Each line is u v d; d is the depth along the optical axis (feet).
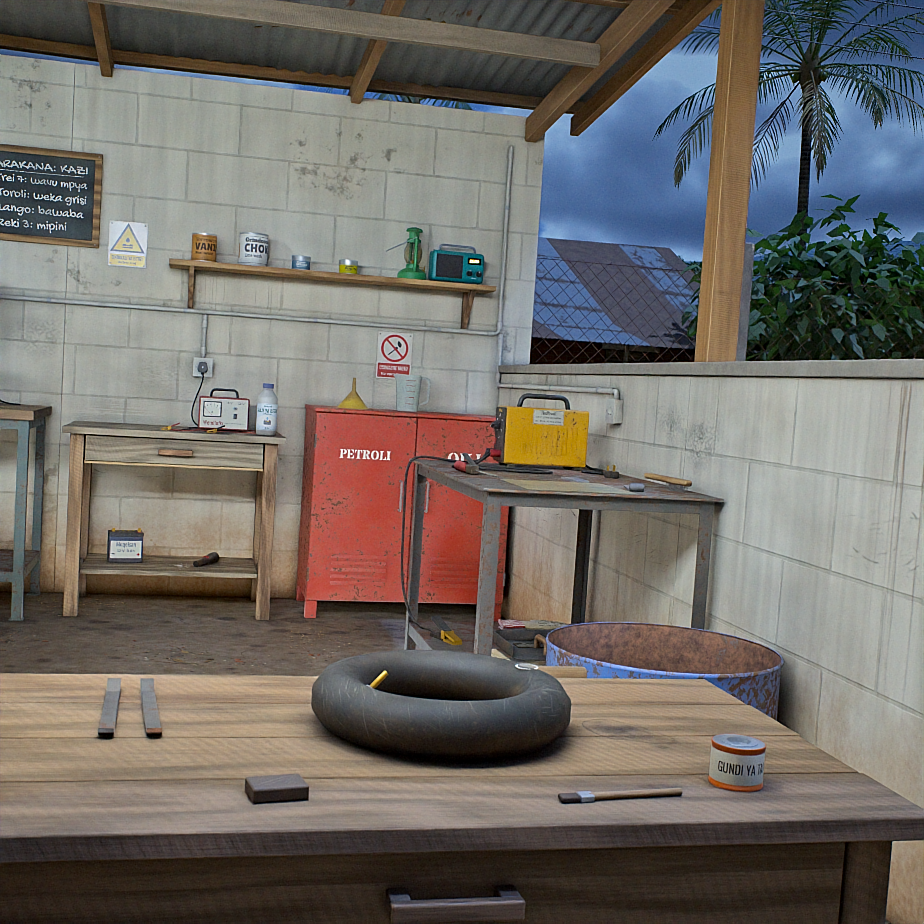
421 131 18.832
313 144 18.480
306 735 4.922
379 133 18.690
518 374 18.325
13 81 17.454
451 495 17.781
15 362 17.784
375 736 4.662
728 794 4.523
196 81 18.019
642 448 13.215
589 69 16.149
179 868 3.913
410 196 18.879
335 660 14.984
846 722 8.961
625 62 17.802
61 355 17.920
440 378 19.232
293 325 18.644
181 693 5.436
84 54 17.794
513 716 4.709
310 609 17.514
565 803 4.307
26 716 4.934
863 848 4.484
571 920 4.238
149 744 4.672
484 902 4.008
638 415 13.378
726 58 11.773
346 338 18.843
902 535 8.377
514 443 13.590
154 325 18.181
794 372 9.878
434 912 3.965
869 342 55.797
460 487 11.746
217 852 3.840
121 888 3.876
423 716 4.628
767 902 4.406
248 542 18.771
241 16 14.245
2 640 14.853
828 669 9.242
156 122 17.942
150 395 18.254
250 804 4.093
